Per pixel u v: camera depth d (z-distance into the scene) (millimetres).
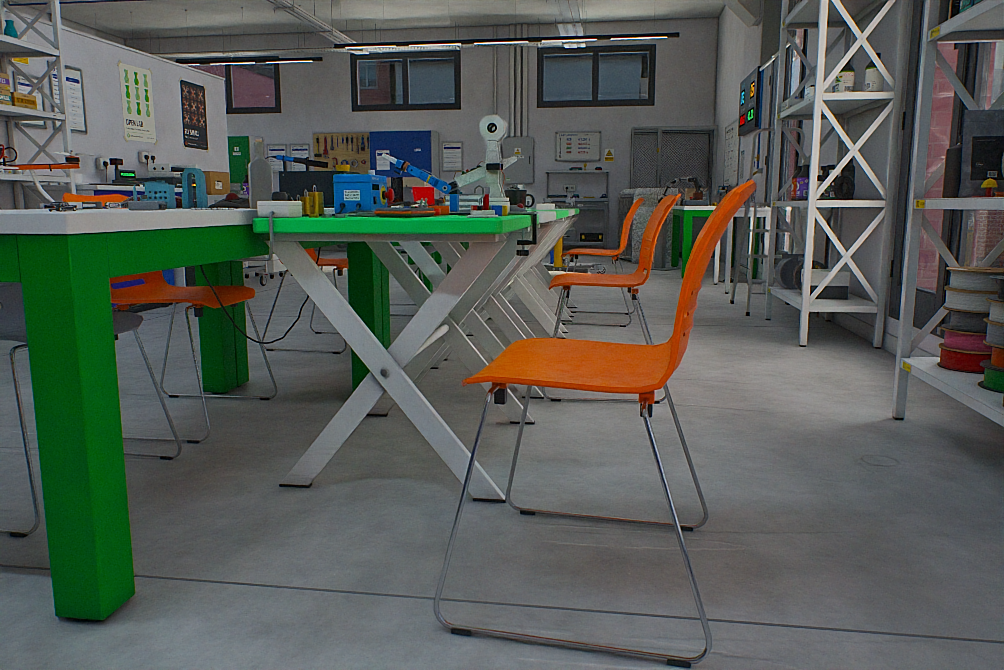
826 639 1359
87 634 1378
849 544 1737
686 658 1278
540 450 2402
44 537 1779
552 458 2327
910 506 1954
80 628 1397
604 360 1596
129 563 1472
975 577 1583
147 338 4421
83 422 1340
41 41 5157
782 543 1743
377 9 10717
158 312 5486
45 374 1336
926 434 2563
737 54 9361
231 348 3137
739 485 2102
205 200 2384
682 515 1900
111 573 1419
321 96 12248
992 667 1276
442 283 1938
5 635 1375
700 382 3314
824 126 5360
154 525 1845
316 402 2988
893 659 1299
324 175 2895
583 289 6923
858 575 1592
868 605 1473
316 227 1870
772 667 1277
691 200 7718
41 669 1274
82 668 1277
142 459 2323
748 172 8398
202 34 12278
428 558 1671
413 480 2143
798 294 4581
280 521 1867
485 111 11899
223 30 11997
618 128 11641
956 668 1273
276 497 2020
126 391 3168
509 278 3469
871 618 1427
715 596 1508
